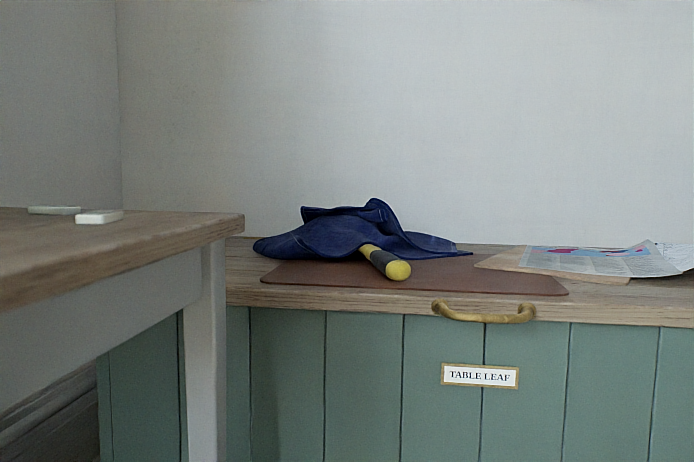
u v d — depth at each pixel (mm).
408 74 1097
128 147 1199
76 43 1038
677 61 1026
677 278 756
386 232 993
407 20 1085
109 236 373
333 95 1123
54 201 989
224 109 1158
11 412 899
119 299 397
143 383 710
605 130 1059
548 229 1096
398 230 918
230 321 683
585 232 1087
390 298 636
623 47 1036
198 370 560
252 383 689
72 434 1033
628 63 1038
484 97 1082
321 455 688
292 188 1159
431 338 650
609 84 1048
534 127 1076
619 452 635
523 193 1094
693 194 1051
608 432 634
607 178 1069
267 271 771
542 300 617
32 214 531
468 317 581
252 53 1135
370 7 1091
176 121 1176
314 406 681
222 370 578
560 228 1093
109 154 1158
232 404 696
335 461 686
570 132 1068
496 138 1089
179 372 701
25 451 910
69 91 1022
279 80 1135
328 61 1116
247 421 696
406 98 1103
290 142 1147
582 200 1080
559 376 634
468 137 1096
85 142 1075
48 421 968
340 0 1098
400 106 1107
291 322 672
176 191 1196
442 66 1086
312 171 1148
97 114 1112
